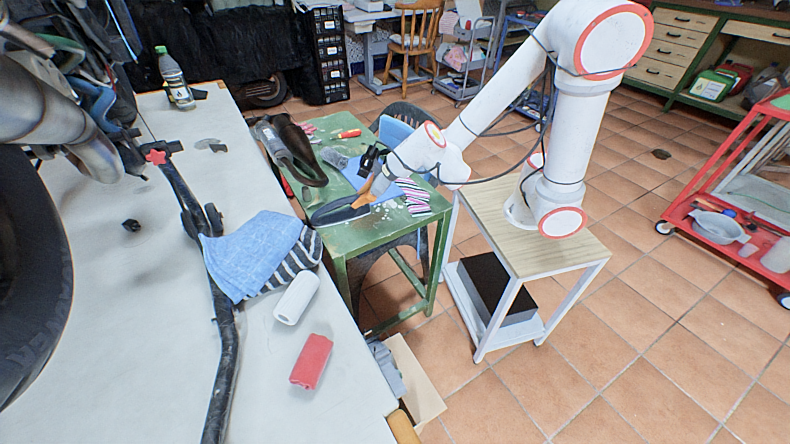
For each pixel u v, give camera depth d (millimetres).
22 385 316
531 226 990
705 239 1664
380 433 503
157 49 1182
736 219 1802
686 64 2842
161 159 588
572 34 535
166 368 573
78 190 945
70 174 1004
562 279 1638
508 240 966
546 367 1313
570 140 661
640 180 2278
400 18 3094
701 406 1213
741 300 1555
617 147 2612
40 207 442
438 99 3289
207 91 1478
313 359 547
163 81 2254
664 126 2891
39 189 448
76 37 635
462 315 1354
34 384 552
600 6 504
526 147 2599
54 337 364
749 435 1144
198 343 607
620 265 1709
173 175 648
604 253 931
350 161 1171
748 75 2802
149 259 756
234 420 514
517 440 1127
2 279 367
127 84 1305
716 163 2449
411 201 988
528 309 1232
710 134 2788
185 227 749
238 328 630
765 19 2358
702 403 1219
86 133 450
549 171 744
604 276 1654
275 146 997
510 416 1181
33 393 541
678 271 1682
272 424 511
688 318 1482
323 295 687
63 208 886
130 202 907
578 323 1459
